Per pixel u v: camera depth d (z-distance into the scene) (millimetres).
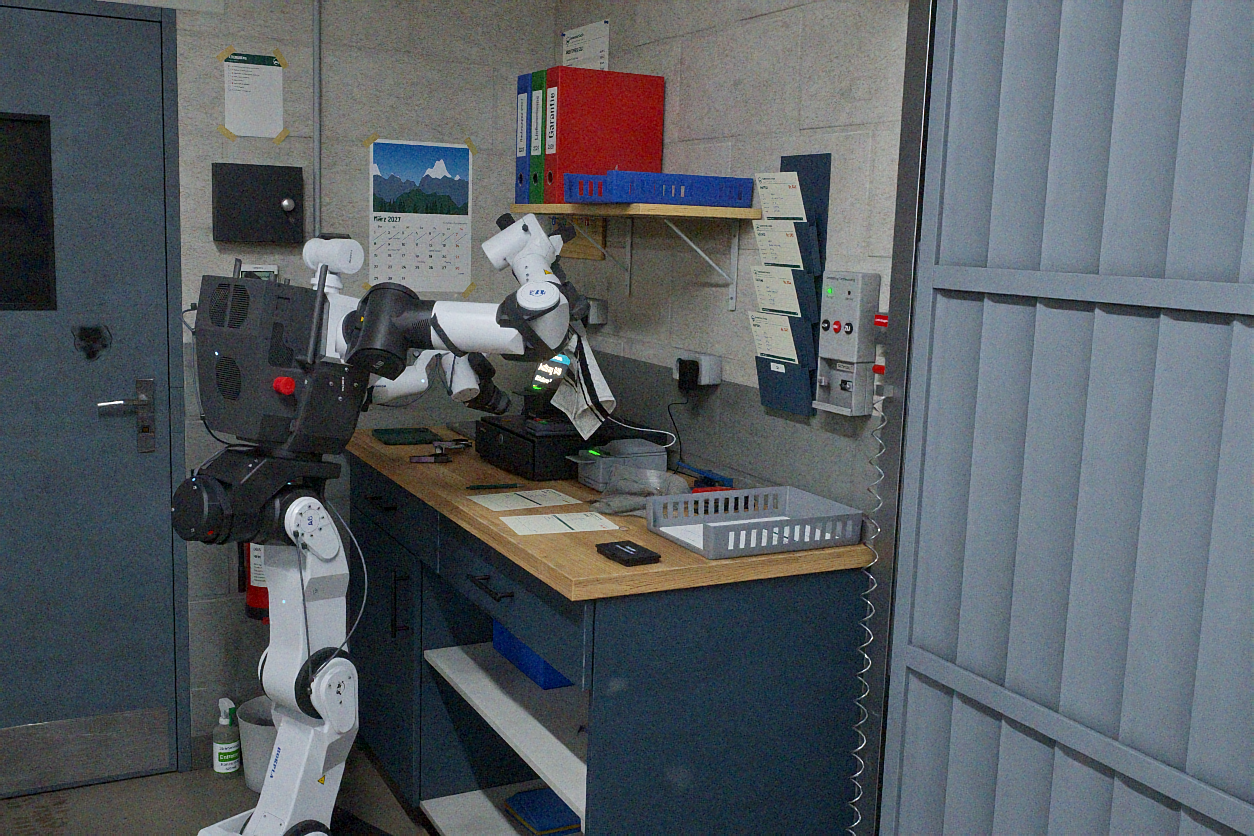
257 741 3267
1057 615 1935
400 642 3098
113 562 3254
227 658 3427
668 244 3044
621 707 2168
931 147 2118
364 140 3386
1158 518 1759
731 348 2802
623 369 3291
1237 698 1657
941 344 2144
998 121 1992
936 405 2161
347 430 2347
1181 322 1712
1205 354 1680
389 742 3224
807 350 2488
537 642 2300
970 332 2082
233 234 3194
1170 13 1709
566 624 2178
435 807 3036
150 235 3175
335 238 2416
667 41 3012
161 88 3135
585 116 2917
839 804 2436
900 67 2250
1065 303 1896
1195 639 1712
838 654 2377
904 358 2202
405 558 3032
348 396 2323
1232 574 1656
